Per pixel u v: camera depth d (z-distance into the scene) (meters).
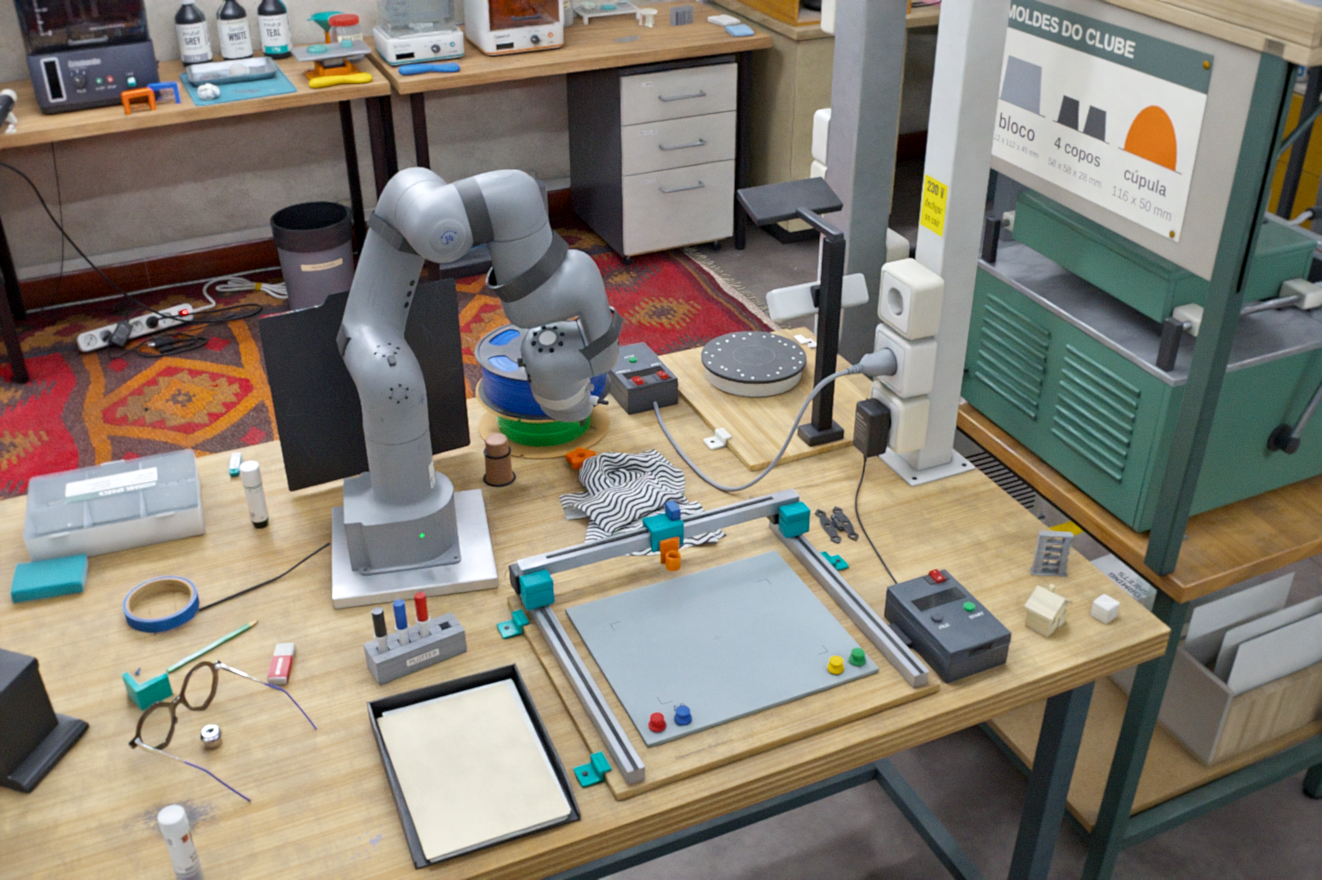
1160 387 1.670
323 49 3.603
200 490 1.784
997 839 2.205
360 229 4.295
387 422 1.534
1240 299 1.498
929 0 4.326
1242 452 1.784
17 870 1.233
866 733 1.394
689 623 1.528
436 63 3.771
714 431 1.933
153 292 4.142
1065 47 1.656
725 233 4.346
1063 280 1.905
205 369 3.685
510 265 1.511
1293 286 1.721
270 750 1.376
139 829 1.280
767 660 1.471
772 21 4.112
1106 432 1.784
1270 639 2.057
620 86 3.947
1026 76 1.740
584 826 1.285
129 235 4.083
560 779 1.332
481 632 1.544
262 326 1.660
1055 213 1.815
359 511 1.601
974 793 2.297
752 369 2.010
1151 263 1.662
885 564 1.649
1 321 3.507
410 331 1.764
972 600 1.514
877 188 2.051
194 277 4.223
